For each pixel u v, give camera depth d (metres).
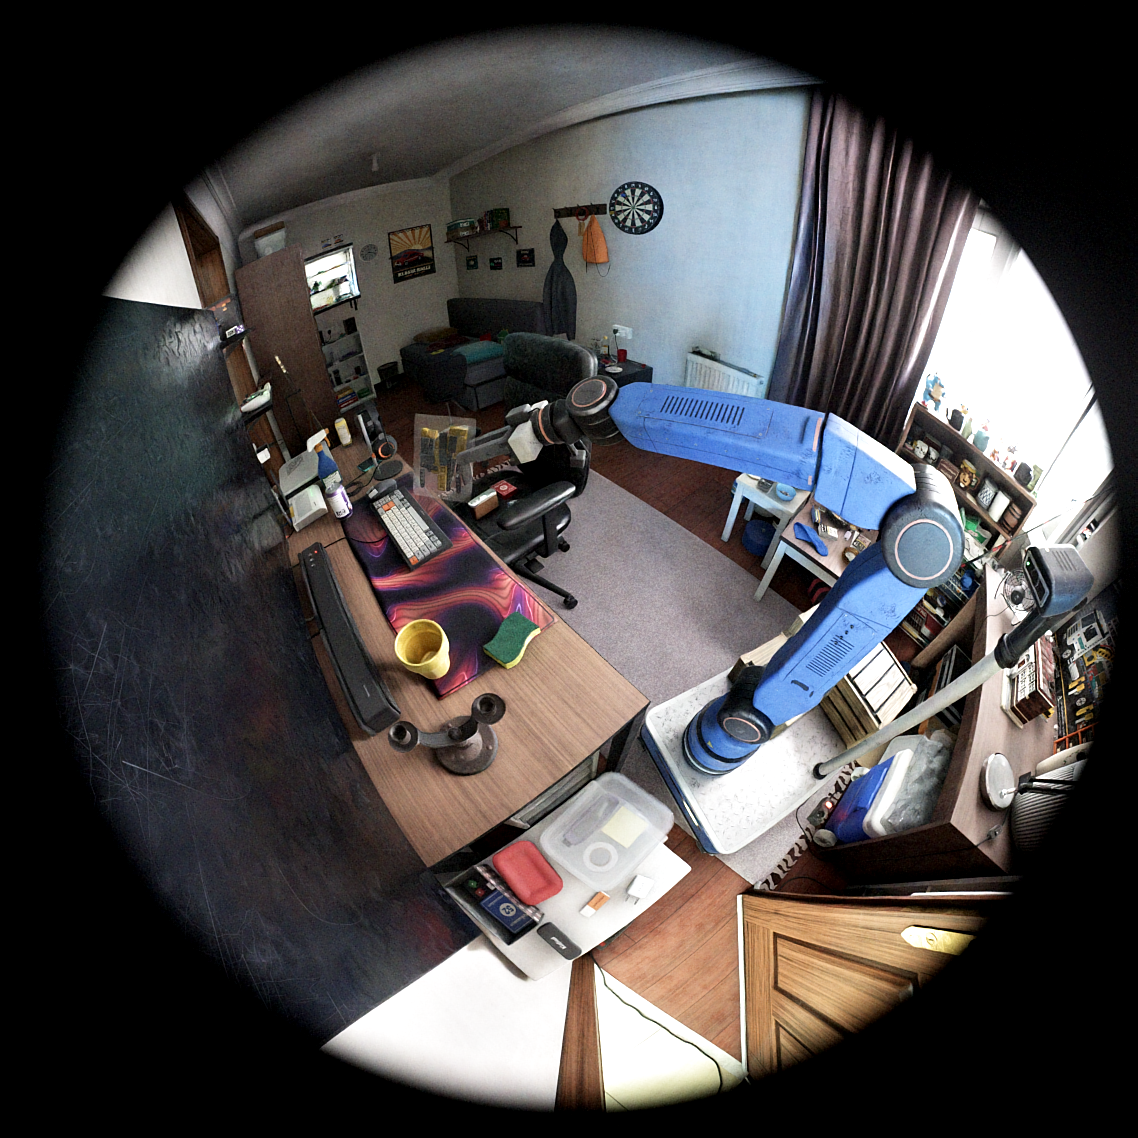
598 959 0.718
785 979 0.398
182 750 0.122
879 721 0.805
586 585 1.774
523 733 0.648
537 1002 0.310
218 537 0.373
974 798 0.359
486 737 0.631
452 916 0.328
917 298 0.795
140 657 0.118
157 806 0.072
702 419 0.428
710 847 0.835
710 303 1.825
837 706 0.961
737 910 0.796
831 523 1.438
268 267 1.363
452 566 0.917
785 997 0.356
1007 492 0.789
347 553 0.965
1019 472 0.693
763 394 1.950
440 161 1.788
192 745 0.137
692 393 0.449
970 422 0.830
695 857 0.972
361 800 0.408
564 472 1.333
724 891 0.862
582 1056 0.187
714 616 1.636
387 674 0.722
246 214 1.134
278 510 0.975
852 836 0.737
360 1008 0.077
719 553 1.889
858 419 1.462
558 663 0.744
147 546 0.167
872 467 0.306
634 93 0.780
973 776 0.396
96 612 0.083
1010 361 1.067
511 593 0.859
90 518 0.089
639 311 2.251
